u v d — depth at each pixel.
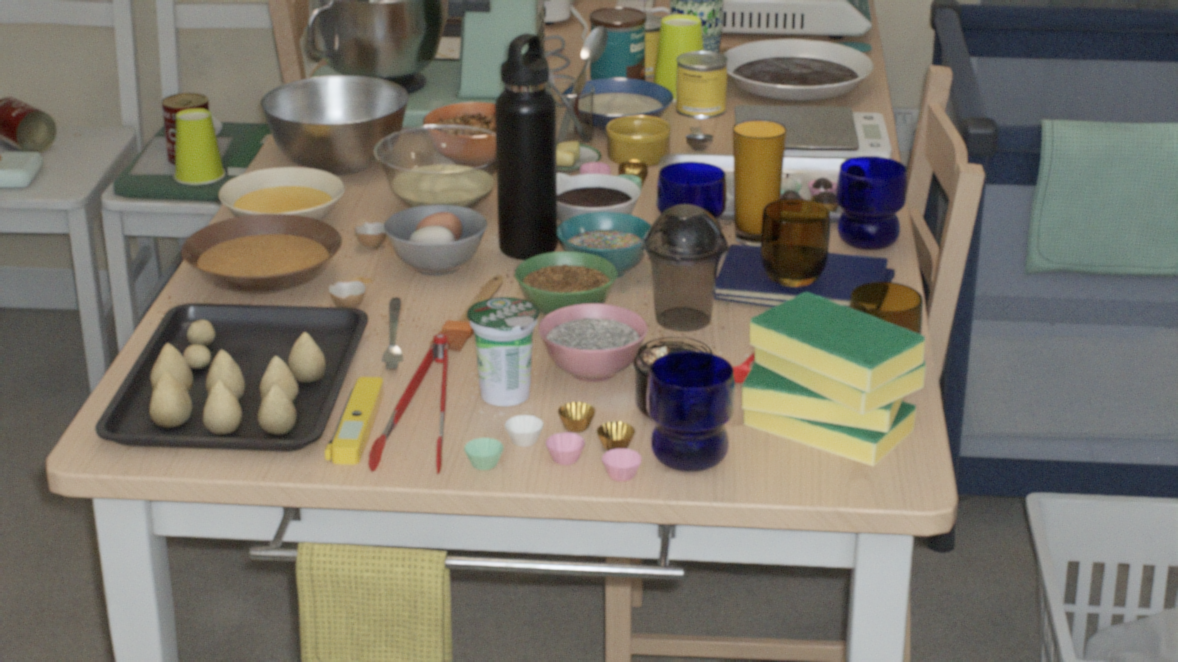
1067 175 2.792
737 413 1.968
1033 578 3.037
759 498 1.815
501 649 2.866
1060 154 2.776
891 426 1.884
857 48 3.056
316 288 2.249
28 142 3.472
